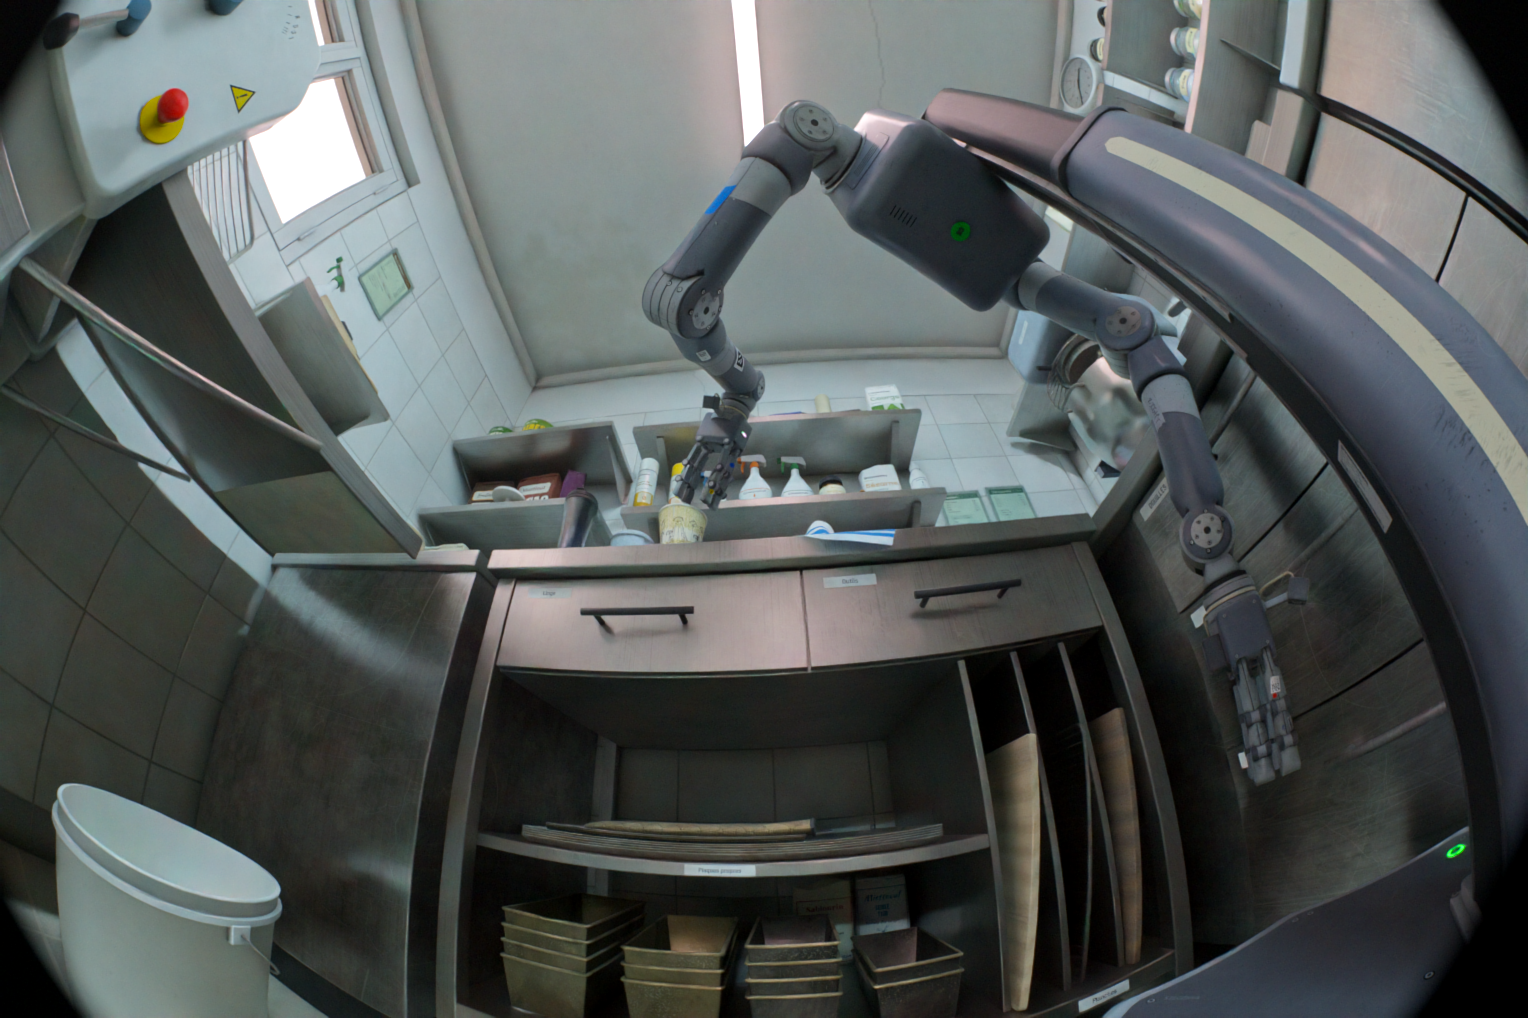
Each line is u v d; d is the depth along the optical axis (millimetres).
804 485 1511
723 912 842
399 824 440
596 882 852
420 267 1317
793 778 1062
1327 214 89
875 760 1071
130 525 360
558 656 636
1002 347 2128
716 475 807
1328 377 110
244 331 328
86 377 232
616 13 1047
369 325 1103
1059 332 976
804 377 2130
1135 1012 120
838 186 602
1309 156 159
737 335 2196
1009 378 2052
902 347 2190
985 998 337
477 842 480
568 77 1223
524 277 1880
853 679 655
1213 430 425
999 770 584
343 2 549
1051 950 345
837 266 1917
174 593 456
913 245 561
